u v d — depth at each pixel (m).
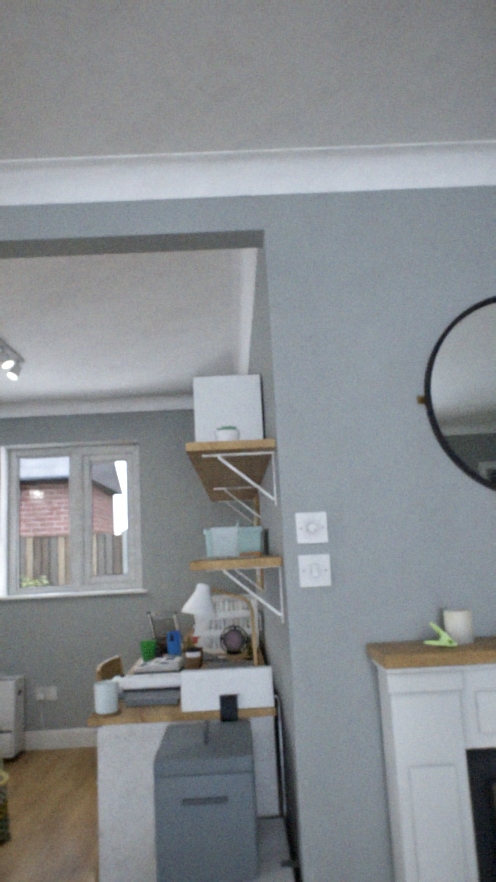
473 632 1.759
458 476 1.828
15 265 2.543
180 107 1.689
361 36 1.484
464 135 1.869
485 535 1.802
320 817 1.680
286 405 1.856
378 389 1.866
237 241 2.009
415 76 1.621
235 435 2.095
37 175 1.921
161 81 1.593
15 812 3.347
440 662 1.526
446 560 1.790
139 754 2.159
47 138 1.786
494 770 1.632
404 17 1.437
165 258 2.550
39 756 4.277
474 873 1.524
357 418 1.852
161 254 2.514
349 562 1.786
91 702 4.489
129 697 2.347
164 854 1.702
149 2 1.363
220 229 1.941
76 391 4.517
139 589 4.653
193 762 1.739
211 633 3.419
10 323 3.160
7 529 4.820
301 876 1.735
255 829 1.715
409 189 1.969
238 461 2.171
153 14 1.394
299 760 1.701
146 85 1.604
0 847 2.947
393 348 1.887
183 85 1.610
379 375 1.873
